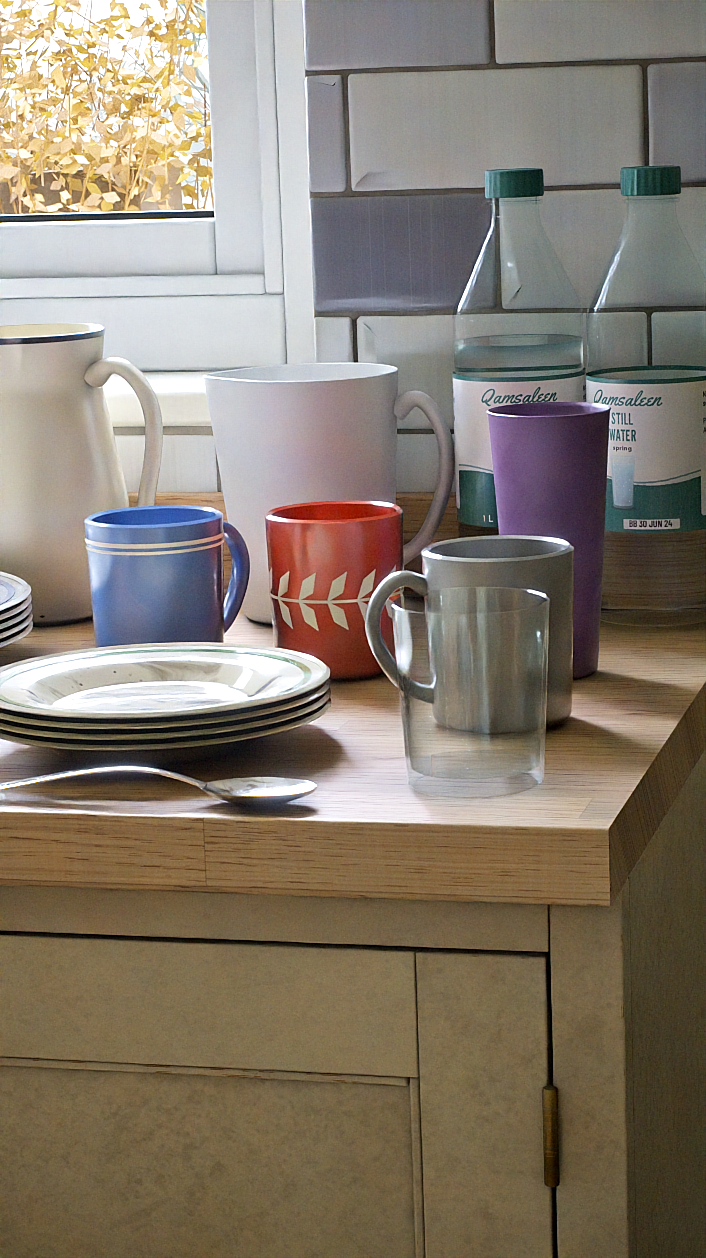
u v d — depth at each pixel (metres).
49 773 1.529
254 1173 1.503
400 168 1.967
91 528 1.736
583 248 1.947
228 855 1.428
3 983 1.509
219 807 1.445
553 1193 1.462
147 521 1.792
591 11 1.917
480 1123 1.459
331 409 1.867
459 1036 1.453
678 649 1.793
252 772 1.515
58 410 1.916
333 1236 1.499
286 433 1.871
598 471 1.692
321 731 1.604
